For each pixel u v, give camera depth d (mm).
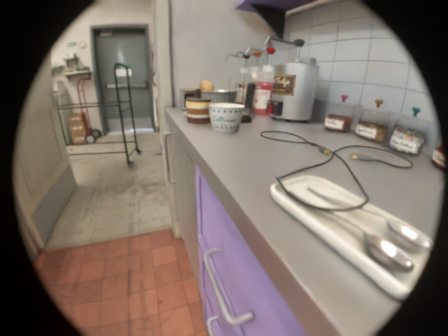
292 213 188
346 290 117
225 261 349
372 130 485
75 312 800
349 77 663
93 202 1699
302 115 685
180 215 1152
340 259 142
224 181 256
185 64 943
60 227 1355
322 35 731
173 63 920
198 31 899
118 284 997
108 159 2676
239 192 231
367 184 263
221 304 259
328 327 102
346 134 570
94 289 947
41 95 1285
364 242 139
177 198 1188
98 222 1456
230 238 304
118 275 1050
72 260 1098
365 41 572
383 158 377
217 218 360
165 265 1146
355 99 658
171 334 792
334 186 227
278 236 166
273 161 331
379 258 133
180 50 906
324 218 184
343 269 133
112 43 3414
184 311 898
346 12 602
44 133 1344
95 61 3268
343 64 674
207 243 478
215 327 536
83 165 2455
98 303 878
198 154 364
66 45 2890
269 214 194
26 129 1064
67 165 1764
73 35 2869
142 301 925
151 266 1131
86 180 2077
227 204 245
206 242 488
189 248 944
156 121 2144
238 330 317
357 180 266
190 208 720
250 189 239
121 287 983
